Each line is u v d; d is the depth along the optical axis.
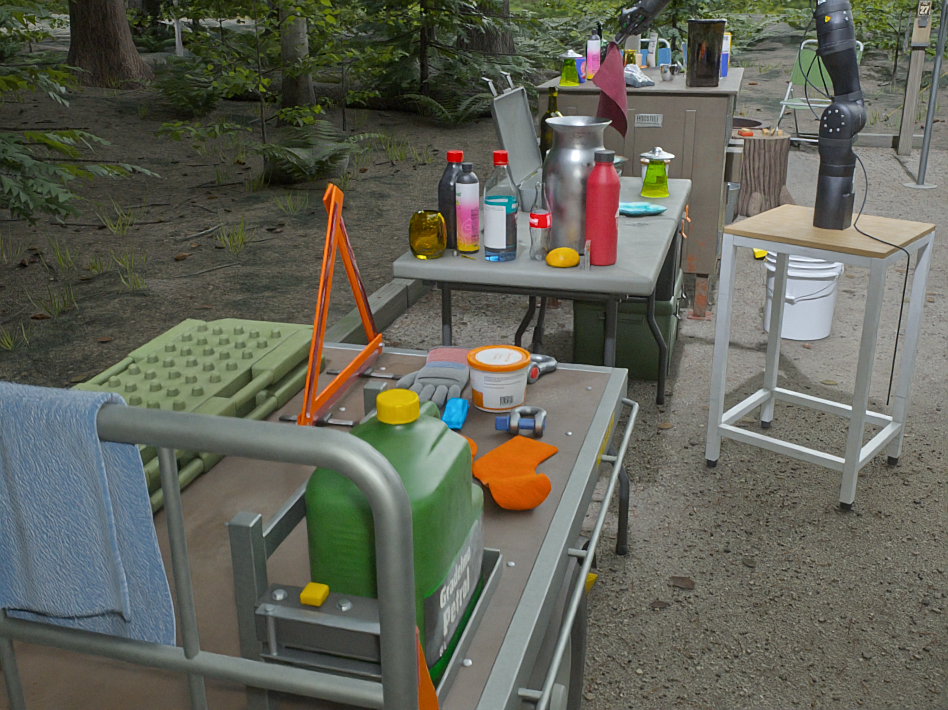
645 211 2.698
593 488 1.625
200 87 9.538
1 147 4.108
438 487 1.031
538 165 3.049
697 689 2.015
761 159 5.945
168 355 1.849
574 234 2.298
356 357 1.911
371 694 0.763
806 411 3.312
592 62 4.282
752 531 2.592
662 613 2.259
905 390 2.853
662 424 3.215
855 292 4.571
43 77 4.685
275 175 6.776
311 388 1.674
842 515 2.666
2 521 0.799
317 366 1.693
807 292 3.882
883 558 2.466
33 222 4.226
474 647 1.161
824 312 3.929
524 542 1.378
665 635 2.183
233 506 1.481
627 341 3.554
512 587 1.276
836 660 2.097
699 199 4.058
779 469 2.920
